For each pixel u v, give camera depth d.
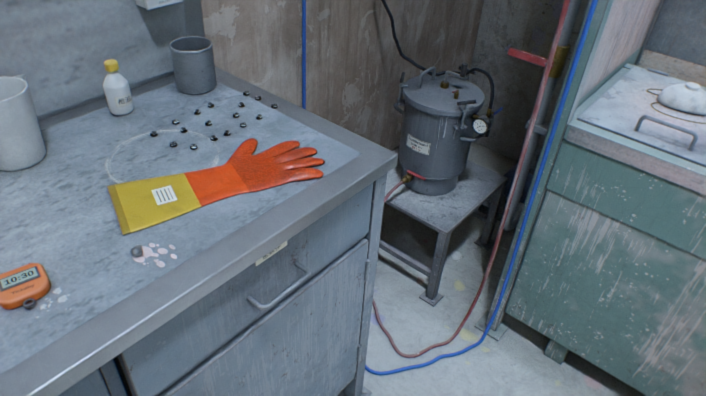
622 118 1.280
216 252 0.769
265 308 0.844
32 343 0.628
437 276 1.755
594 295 1.427
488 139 2.642
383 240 2.072
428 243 2.071
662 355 1.370
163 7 1.138
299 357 1.105
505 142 2.584
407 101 1.626
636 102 1.356
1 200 0.837
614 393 1.576
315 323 1.093
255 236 0.801
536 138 1.423
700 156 1.156
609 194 1.266
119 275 0.723
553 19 2.169
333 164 0.966
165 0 1.085
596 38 1.126
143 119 1.061
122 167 0.925
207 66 1.135
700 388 1.338
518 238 1.444
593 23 1.113
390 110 2.113
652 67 1.679
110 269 0.731
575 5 1.203
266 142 1.015
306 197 0.884
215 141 1.009
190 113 1.090
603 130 1.236
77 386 0.651
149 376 0.752
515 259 1.541
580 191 1.313
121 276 0.721
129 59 1.129
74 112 1.070
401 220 2.176
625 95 1.387
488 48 2.421
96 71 1.084
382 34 1.843
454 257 2.015
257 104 1.135
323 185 0.914
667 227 1.207
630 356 1.437
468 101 1.540
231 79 1.227
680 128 1.166
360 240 1.117
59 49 1.007
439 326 1.747
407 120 1.677
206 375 0.864
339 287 1.107
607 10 1.098
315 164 0.951
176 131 1.030
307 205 0.867
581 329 1.507
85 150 0.962
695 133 1.152
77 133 1.007
